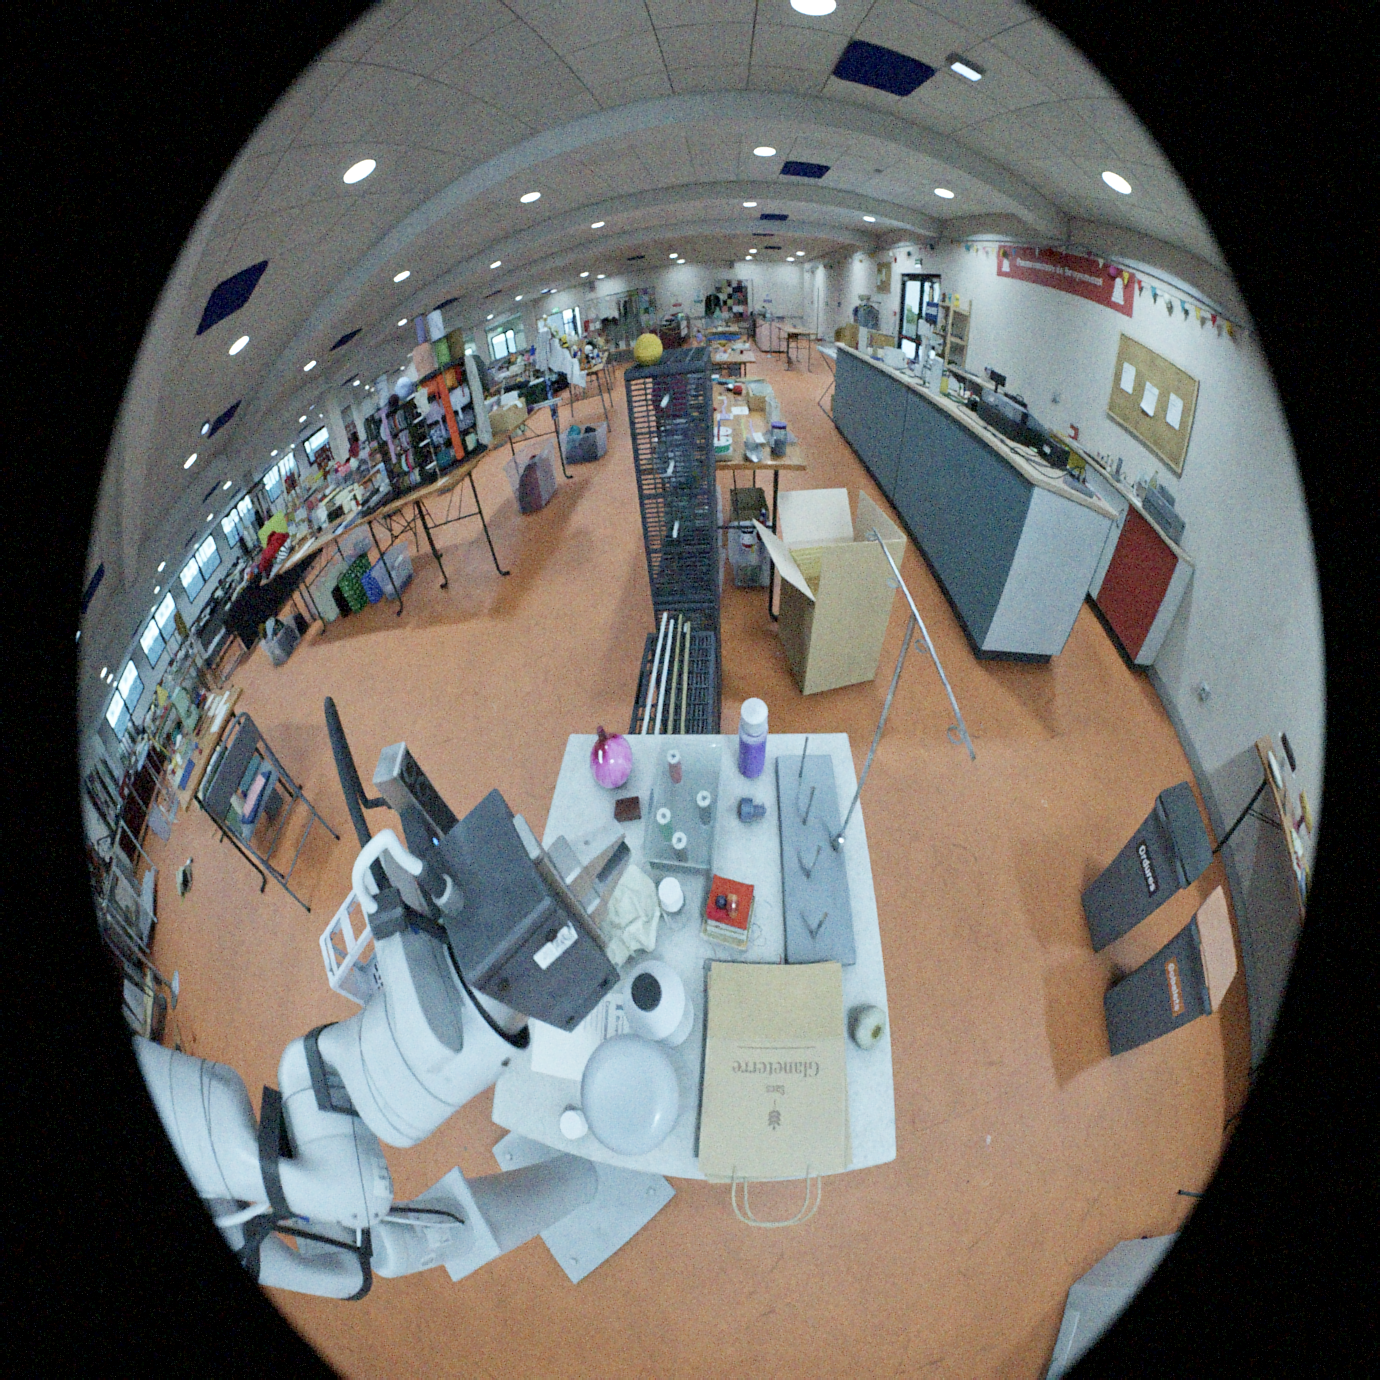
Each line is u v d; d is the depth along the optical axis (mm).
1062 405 2156
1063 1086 605
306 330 1844
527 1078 395
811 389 5814
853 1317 403
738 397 2113
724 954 494
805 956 468
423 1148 680
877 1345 313
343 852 1316
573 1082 397
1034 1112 606
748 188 3450
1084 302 1369
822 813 590
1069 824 1152
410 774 205
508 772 1572
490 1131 772
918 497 2286
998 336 2869
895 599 2093
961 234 2823
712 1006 424
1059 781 1280
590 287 12619
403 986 96
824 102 1280
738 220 5501
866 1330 361
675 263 12017
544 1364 298
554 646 2044
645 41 737
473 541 3090
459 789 1528
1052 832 1155
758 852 578
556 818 636
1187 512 909
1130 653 1577
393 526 4071
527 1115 364
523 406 2507
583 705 1770
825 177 2919
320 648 2503
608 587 2332
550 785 1523
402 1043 85
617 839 199
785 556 1524
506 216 2932
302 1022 790
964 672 1722
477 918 127
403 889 130
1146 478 1284
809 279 11294
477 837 148
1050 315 1899
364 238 1396
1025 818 1221
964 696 1630
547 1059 413
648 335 744
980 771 1385
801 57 847
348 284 1771
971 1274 360
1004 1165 548
